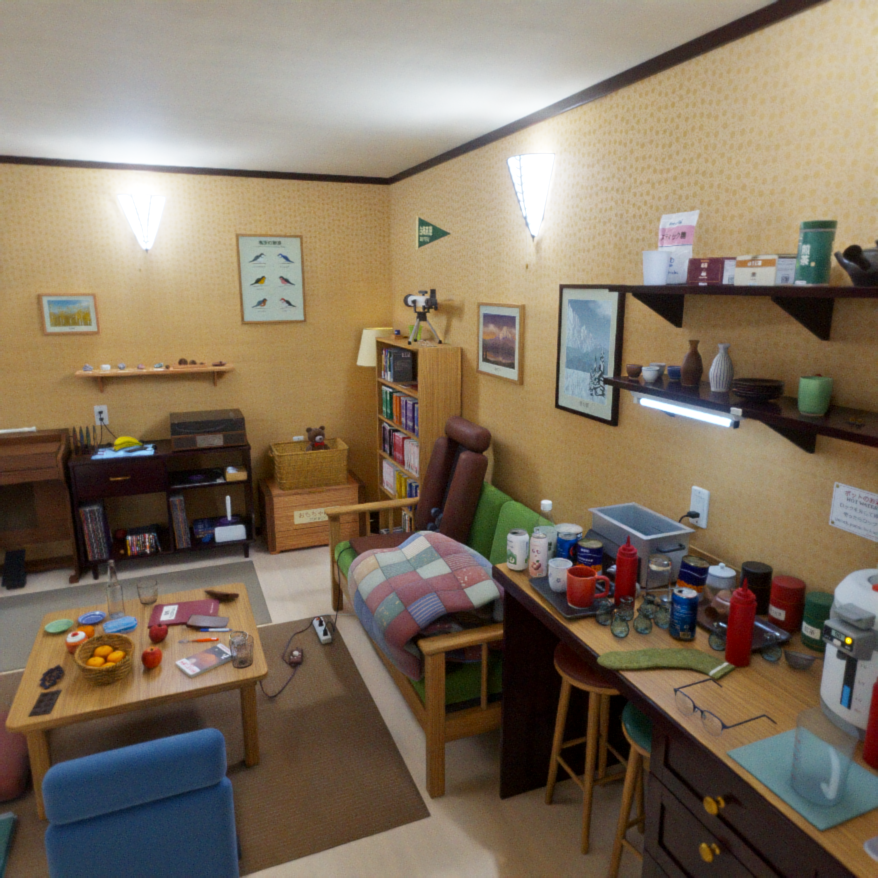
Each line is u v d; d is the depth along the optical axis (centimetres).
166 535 437.2
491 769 246.3
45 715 215.3
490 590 234.4
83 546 394.4
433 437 371.4
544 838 216.1
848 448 161.6
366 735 264.1
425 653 218.9
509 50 202.4
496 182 315.1
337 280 456.0
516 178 275.8
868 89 150.3
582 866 206.0
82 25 183.4
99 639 247.9
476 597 233.2
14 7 171.7
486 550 310.6
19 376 399.1
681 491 216.4
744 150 182.6
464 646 223.8
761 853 125.4
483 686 232.5
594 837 216.6
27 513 399.3
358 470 490.0
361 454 488.3
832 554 168.0
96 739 262.5
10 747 244.6
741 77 181.6
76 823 174.9
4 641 333.4
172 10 172.8
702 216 198.4
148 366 423.7
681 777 144.5
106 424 421.7
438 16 176.4
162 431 434.7
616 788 237.3
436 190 382.6
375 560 264.7
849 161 155.6
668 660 157.8
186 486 407.9
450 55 206.8
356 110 273.4
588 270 253.2
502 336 319.1
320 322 457.6
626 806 188.0
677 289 176.5
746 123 181.3
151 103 263.4
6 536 398.0
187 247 417.9
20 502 396.7
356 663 314.2
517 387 312.7
